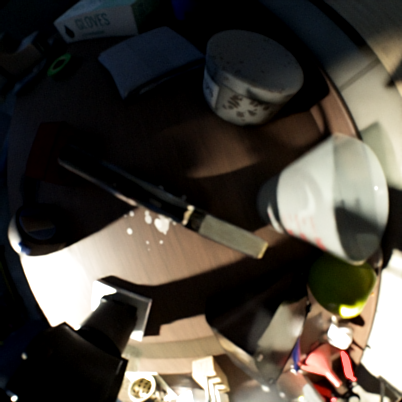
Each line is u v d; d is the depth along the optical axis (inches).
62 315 5.45
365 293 3.51
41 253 4.33
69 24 4.37
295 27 5.32
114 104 6.53
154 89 6.79
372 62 2.90
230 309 5.10
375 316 5.34
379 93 3.46
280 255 7.03
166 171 6.66
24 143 5.69
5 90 30.58
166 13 7.26
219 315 4.98
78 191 6.13
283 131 7.42
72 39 5.95
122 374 2.39
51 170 4.40
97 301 5.58
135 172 6.51
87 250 6.03
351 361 5.99
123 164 6.46
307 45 5.58
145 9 5.45
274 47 4.67
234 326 4.13
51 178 4.49
